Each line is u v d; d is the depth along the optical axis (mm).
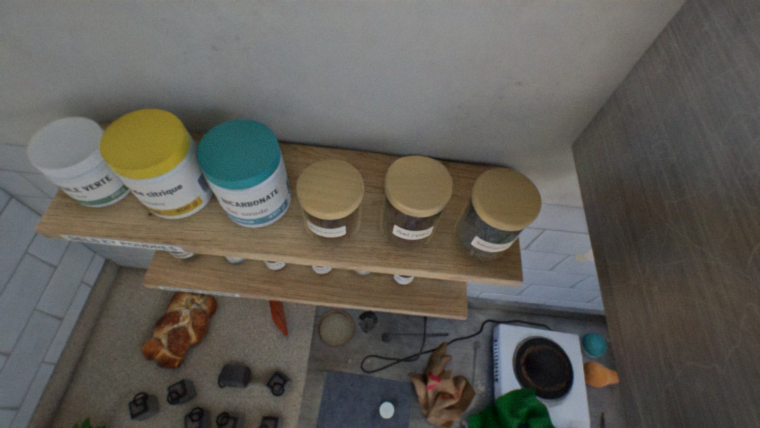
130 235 486
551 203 671
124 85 507
